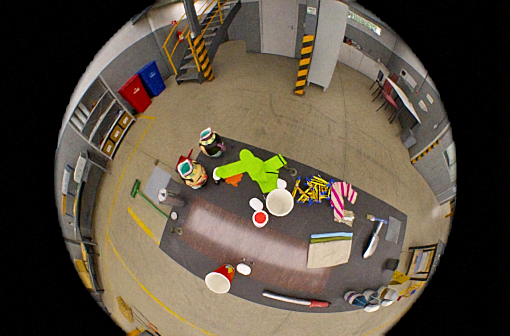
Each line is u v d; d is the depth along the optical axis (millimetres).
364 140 1521
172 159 1538
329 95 1851
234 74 2143
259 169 614
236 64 2342
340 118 1656
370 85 2218
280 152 1486
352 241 480
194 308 902
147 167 1532
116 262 993
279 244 507
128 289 827
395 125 1678
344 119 1652
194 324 784
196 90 2036
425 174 1086
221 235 528
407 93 1063
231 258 494
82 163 718
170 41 1620
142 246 1158
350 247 460
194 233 532
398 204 1154
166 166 1511
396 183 1264
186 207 575
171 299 919
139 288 897
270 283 448
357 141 1515
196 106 1850
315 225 525
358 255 449
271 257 490
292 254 488
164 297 916
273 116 1671
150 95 2182
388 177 1308
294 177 600
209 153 571
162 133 1720
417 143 1099
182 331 676
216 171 611
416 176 1246
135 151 1669
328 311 351
